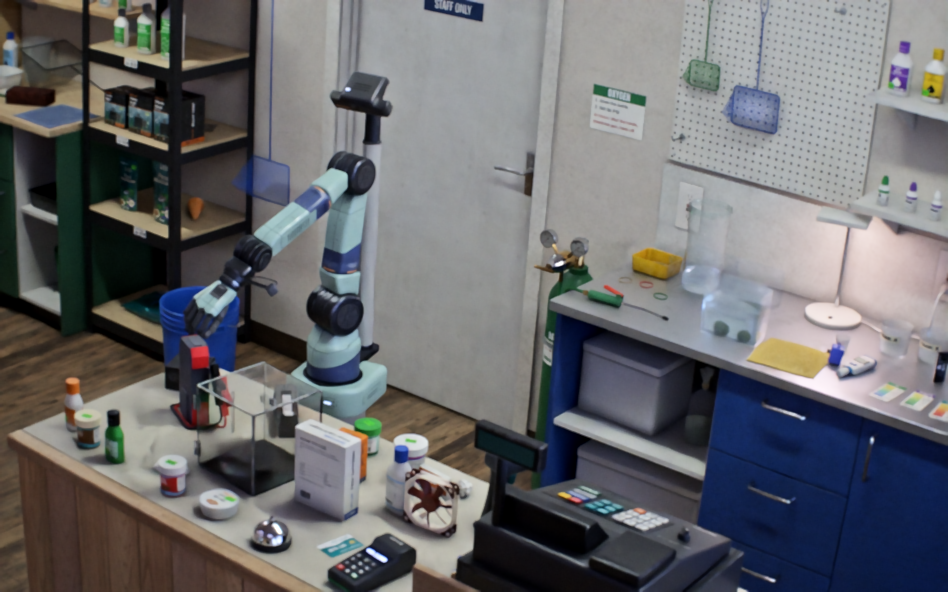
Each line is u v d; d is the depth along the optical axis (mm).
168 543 3188
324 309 3997
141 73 5553
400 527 3189
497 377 5548
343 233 3941
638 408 4542
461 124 5334
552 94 4953
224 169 6032
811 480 4081
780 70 4419
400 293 5731
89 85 5816
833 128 4365
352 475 3172
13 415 5441
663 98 4714
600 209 4976
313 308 4030
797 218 4531
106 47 5714
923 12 4110
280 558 3040
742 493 4232
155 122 5661
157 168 5804
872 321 4447
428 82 5373
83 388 5693
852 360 4107
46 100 6041
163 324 5585
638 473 4577
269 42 5691
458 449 5454
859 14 4214
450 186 5441
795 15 4339
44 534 3496
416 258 5634
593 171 4952
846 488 4019
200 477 3324
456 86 5302
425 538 3154
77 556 3432
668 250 4848
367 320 4235
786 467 4120
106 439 3338
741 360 4117
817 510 4094
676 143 4710
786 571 4209
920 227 4084
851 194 4388
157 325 6047
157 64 5492
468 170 5371
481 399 5625
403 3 5345
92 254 6119
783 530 4180
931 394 3986
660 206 4821
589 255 5053
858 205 4184
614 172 4903
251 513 3197
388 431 5548
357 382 4086
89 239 6013
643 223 4888
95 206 5992
